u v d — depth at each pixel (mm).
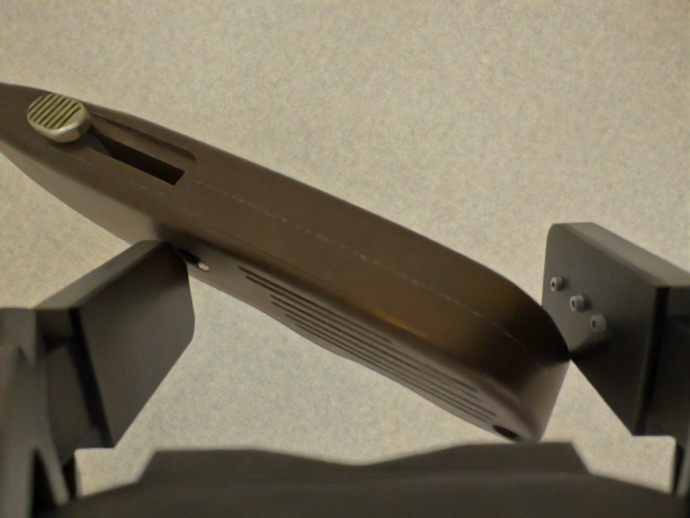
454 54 282
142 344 80
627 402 68
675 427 60
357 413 294
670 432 61
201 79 284
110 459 297
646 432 67
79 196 100
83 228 289
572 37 281
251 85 284
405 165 285
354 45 282
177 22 282
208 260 89
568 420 293
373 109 284
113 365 71
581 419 293
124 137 94
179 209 83
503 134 284
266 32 282
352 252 77
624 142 283
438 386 82
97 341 67
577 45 281
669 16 279
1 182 288
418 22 281
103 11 282
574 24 280
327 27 281
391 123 284
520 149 284
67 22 283
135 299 78
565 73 282
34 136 96
